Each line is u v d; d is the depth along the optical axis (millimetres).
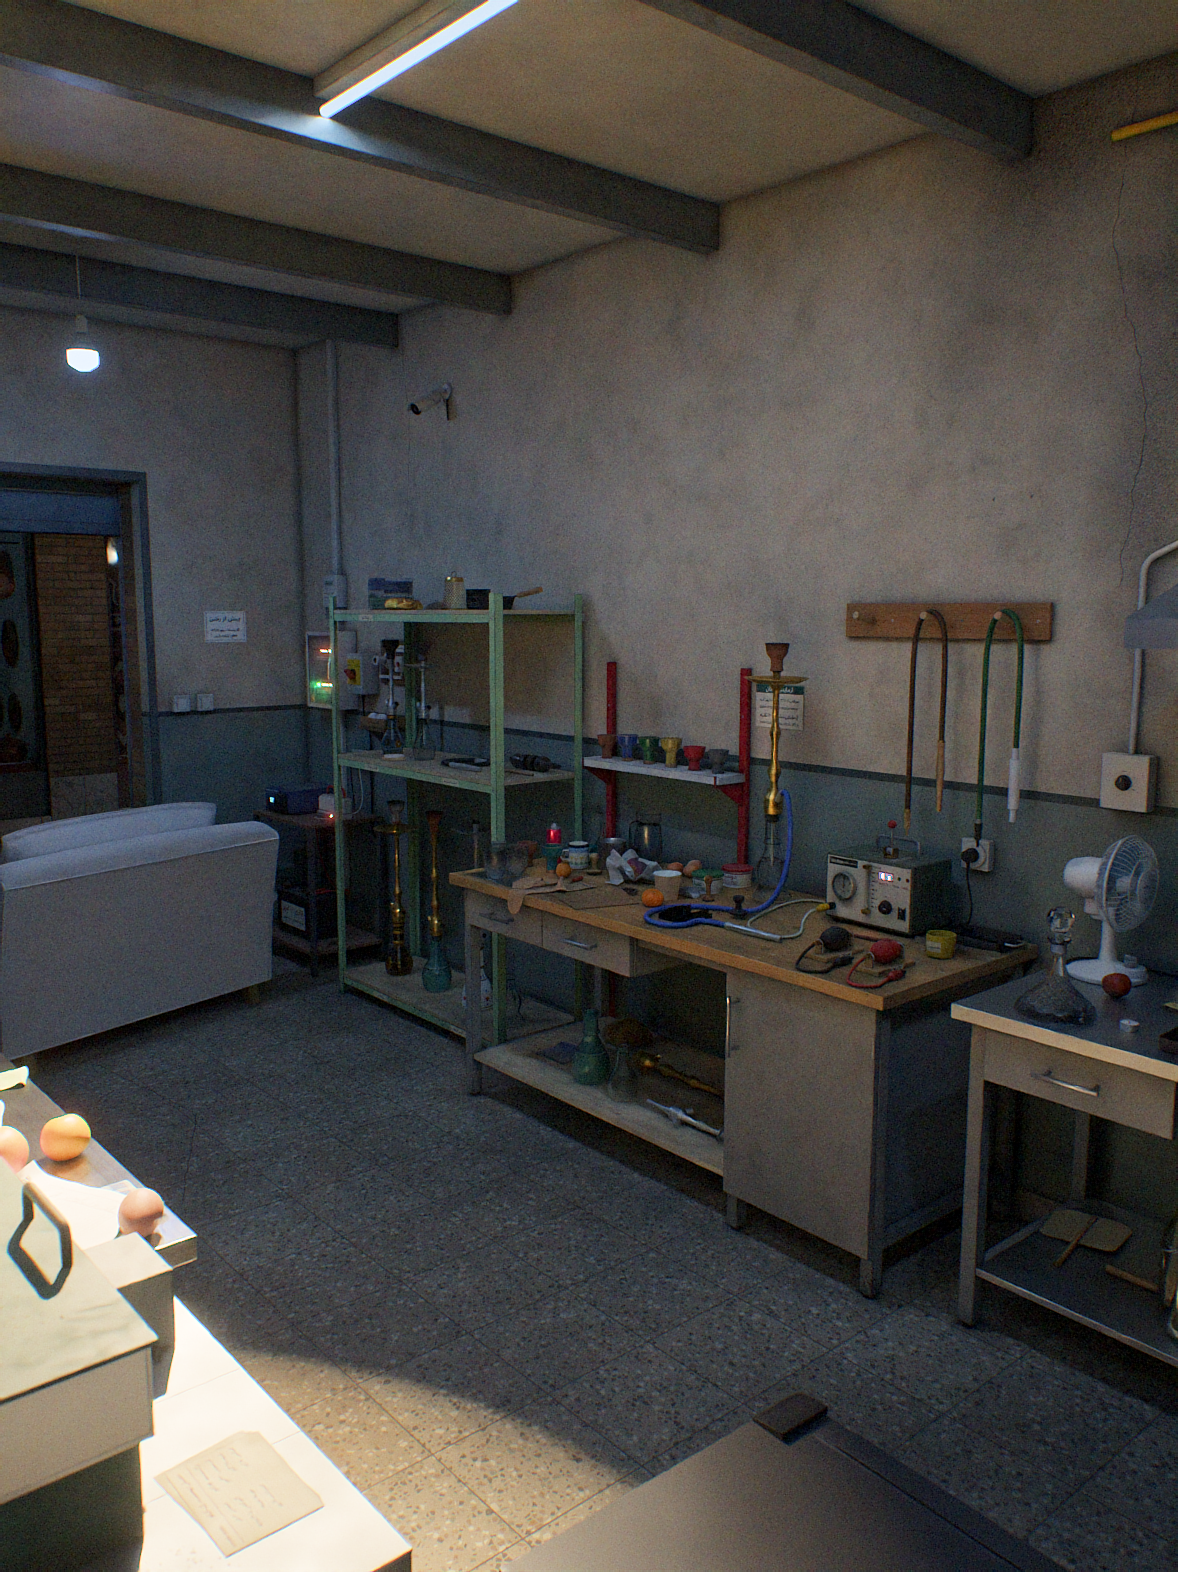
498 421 4962
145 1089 4386
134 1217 1638
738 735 4121
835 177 3627
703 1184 3662
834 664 3790
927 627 3503
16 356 5341
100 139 3428
